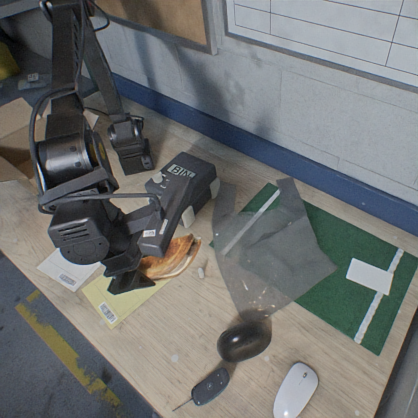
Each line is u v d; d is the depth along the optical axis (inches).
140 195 15.40
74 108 18.43
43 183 16.32
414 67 25.60
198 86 43.34
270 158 41.89
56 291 31.36
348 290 30.88
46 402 54.88
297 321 29.11
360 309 29.62
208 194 37.96
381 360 26.84
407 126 29.23
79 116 17.54
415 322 32.36
